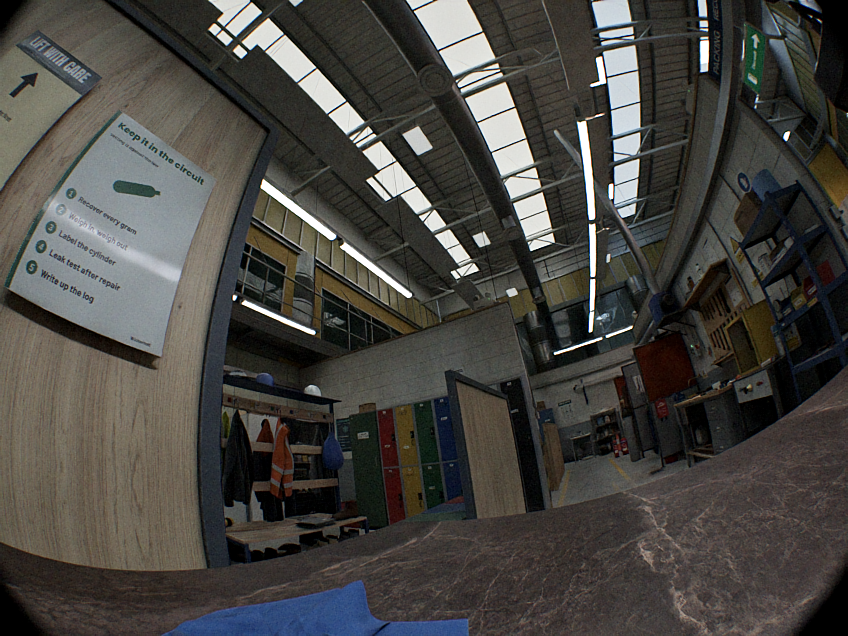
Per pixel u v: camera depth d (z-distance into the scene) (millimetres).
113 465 249
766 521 93
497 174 5492
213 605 150
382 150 7776
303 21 4144
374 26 4700
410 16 2766
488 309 4555
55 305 217
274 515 2174
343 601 171
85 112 258
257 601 184
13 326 150
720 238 2057
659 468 3214
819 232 629
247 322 4373
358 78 5790
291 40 4535
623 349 8262
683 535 173
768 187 929
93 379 267
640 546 200
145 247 384
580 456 7607
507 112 6971
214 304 513
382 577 281
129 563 187
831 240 582
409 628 157
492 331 4401
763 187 968
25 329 171
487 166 5195
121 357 322
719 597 60
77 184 257
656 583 122
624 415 4942
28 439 133
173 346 417
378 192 9141
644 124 6992
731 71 838
